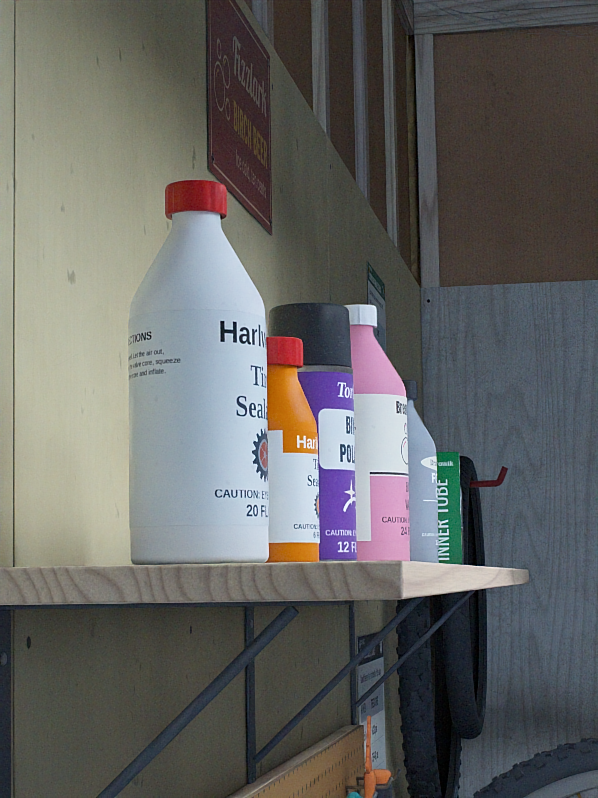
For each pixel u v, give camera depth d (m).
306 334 1.264
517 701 3.303
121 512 1.195
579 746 2.268
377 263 2.724
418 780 2.669
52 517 1.042
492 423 3.367
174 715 1.323
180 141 1.411
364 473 1.364
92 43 1.164
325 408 1.259
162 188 1.344
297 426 1.017
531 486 3.341
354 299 2.438
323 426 1.257
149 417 0.889
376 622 2.555
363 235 2.563
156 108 1.334
